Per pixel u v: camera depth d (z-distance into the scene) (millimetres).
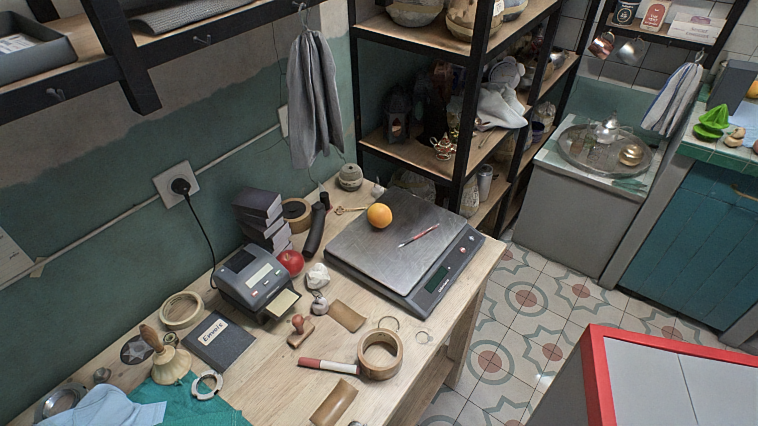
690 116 1555
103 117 726
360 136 1404
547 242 2101
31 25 532
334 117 826
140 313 965
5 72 448
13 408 810
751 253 1522
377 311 981
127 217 840
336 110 818
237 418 802
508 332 1847
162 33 566
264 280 930
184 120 854
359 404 824
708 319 1777
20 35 546
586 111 2094
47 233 729
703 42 1536
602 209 1811
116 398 810
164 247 944
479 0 884
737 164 1360
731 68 1446
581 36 1852
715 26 1501
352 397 831
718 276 1645
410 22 1109
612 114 1830
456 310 981
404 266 1010
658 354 933
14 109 446
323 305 964
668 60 1766
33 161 667
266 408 821
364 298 1009
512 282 2048
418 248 1053
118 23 490
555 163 1831
